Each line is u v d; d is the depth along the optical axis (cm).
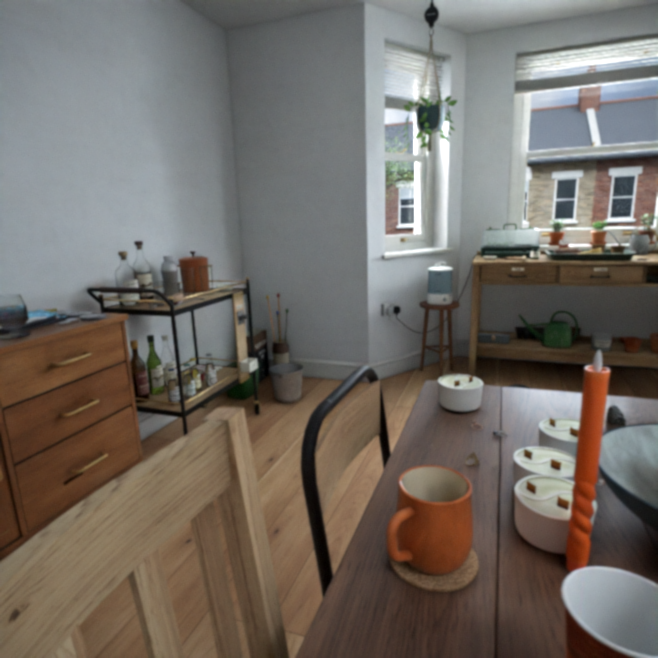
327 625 45.4
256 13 285.6
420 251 334.8
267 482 207.5
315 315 333.4
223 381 253.6
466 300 371.9
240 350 253.4
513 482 68.4
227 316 329.1
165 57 256.9
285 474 213.5
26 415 142.9
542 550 54.5
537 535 54.0
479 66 331.7
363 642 43.5
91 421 166.2
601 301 338.7
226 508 52.6
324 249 319.6
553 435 71.2
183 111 273.4
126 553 38.5
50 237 197.1
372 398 96.2
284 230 326.8
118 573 37.8
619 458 63.3
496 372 340.3
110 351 172.8
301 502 191.9
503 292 360.8
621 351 302.0
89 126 212.6
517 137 344.8
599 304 339.6
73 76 203.5
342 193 306.4
